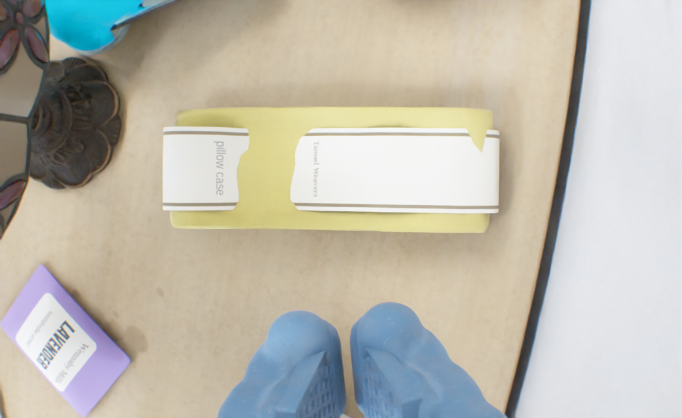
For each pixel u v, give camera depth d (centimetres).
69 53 40.7
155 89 40.3
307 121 37.1
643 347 23.8
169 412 41.4
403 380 14.2
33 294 40.7
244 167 37.3
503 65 38.5
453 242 39.3
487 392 39.6
